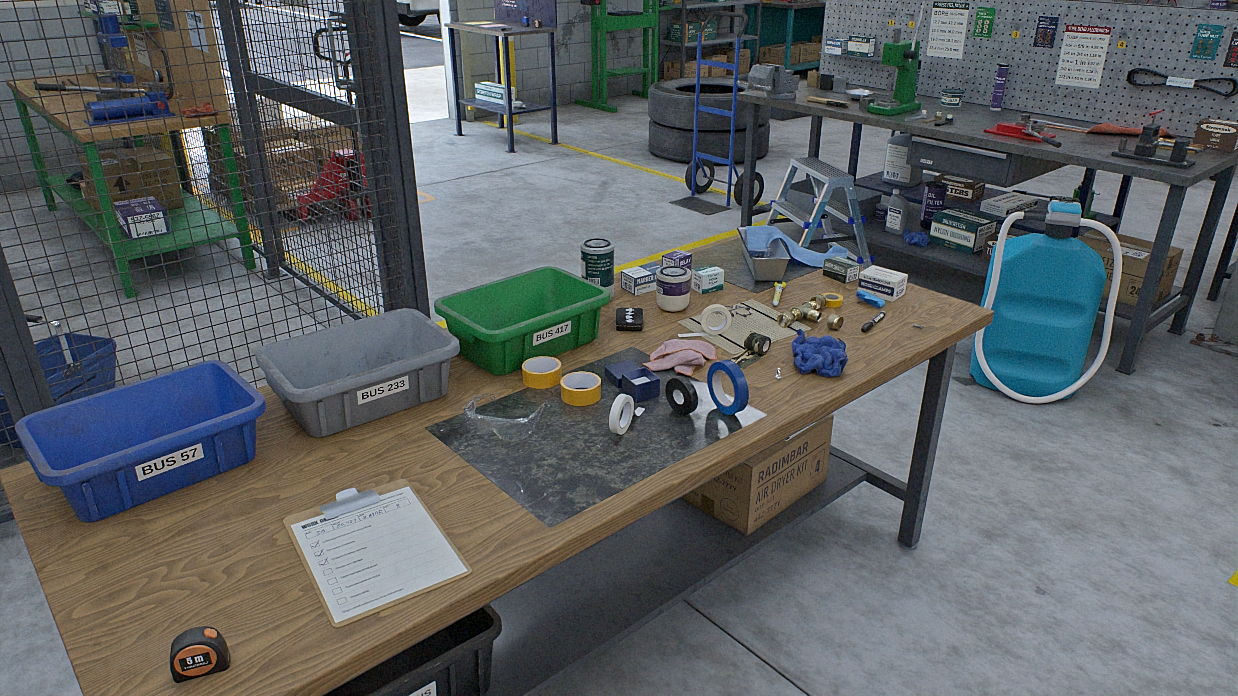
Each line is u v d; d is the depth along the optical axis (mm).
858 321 2313
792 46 10702
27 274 4787
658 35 9717
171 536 1499
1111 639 2385
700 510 2574
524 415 1867
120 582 1395
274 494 1609
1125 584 2583
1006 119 4286
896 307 2397
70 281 4697
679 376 1856
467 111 8368
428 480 1651
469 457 1721
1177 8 3823
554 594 2252
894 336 2230
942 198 4753
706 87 7600
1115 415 3466
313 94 3749
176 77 4988
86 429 1673
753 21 10682
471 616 1988
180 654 1189
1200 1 9611
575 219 5700
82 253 5089
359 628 1306
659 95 6875
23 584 2565
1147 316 3668
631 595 2250
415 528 1514
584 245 2353
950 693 2216
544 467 1691
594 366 2073
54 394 3174
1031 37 4323
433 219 5689
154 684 1209
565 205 5978
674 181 6536
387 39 2989
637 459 1717
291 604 1351
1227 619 2455
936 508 2913
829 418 2595
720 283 2492
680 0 9825
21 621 2430
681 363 2051
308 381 1945
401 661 2040
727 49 10323
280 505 1579
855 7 5010
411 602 1356
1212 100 3824
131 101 4353
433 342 1975
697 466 1697
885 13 4879
